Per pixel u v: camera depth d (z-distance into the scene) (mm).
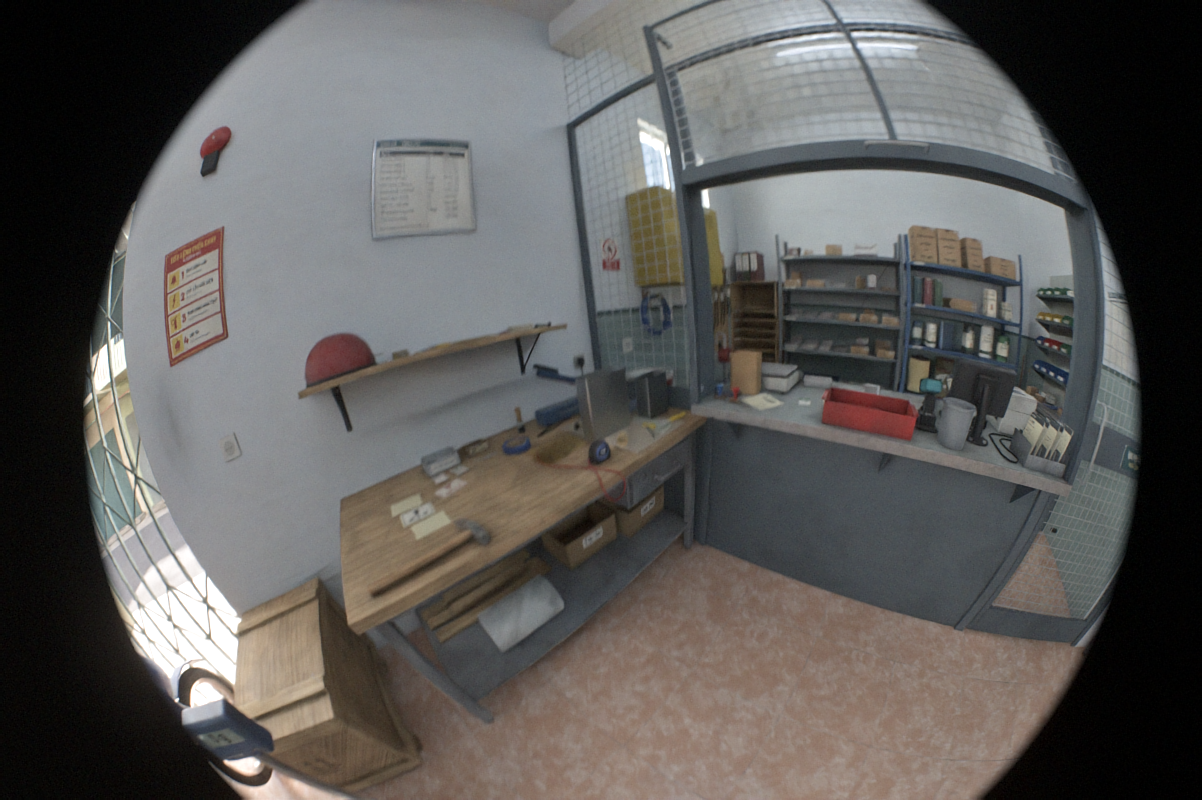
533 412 1463
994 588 448
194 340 323
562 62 972
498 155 996
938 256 1305
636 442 1085
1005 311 955
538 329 1108
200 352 356
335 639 624
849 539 979
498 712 771
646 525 1522
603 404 1111
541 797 459
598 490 862
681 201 837
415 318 973
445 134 792
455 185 917
